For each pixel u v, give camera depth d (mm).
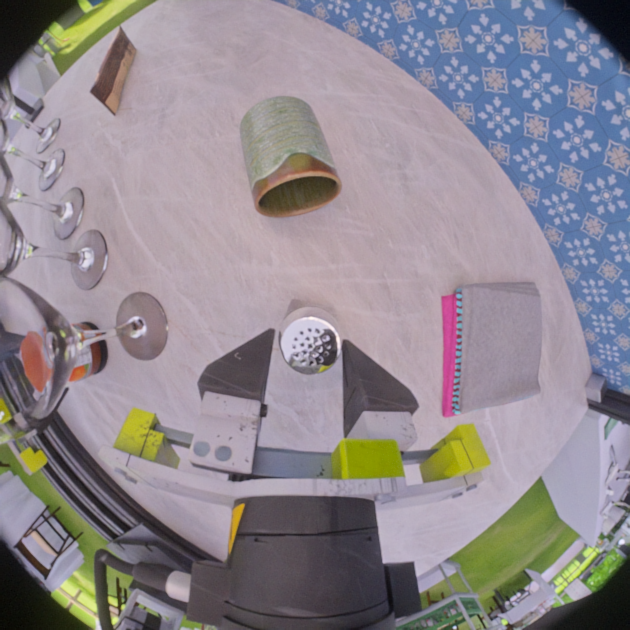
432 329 229
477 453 80
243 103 200
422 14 117
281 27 191
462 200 224
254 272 214
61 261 192
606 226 138
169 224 204
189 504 223
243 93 199
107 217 196
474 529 264
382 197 218
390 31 162
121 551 174
